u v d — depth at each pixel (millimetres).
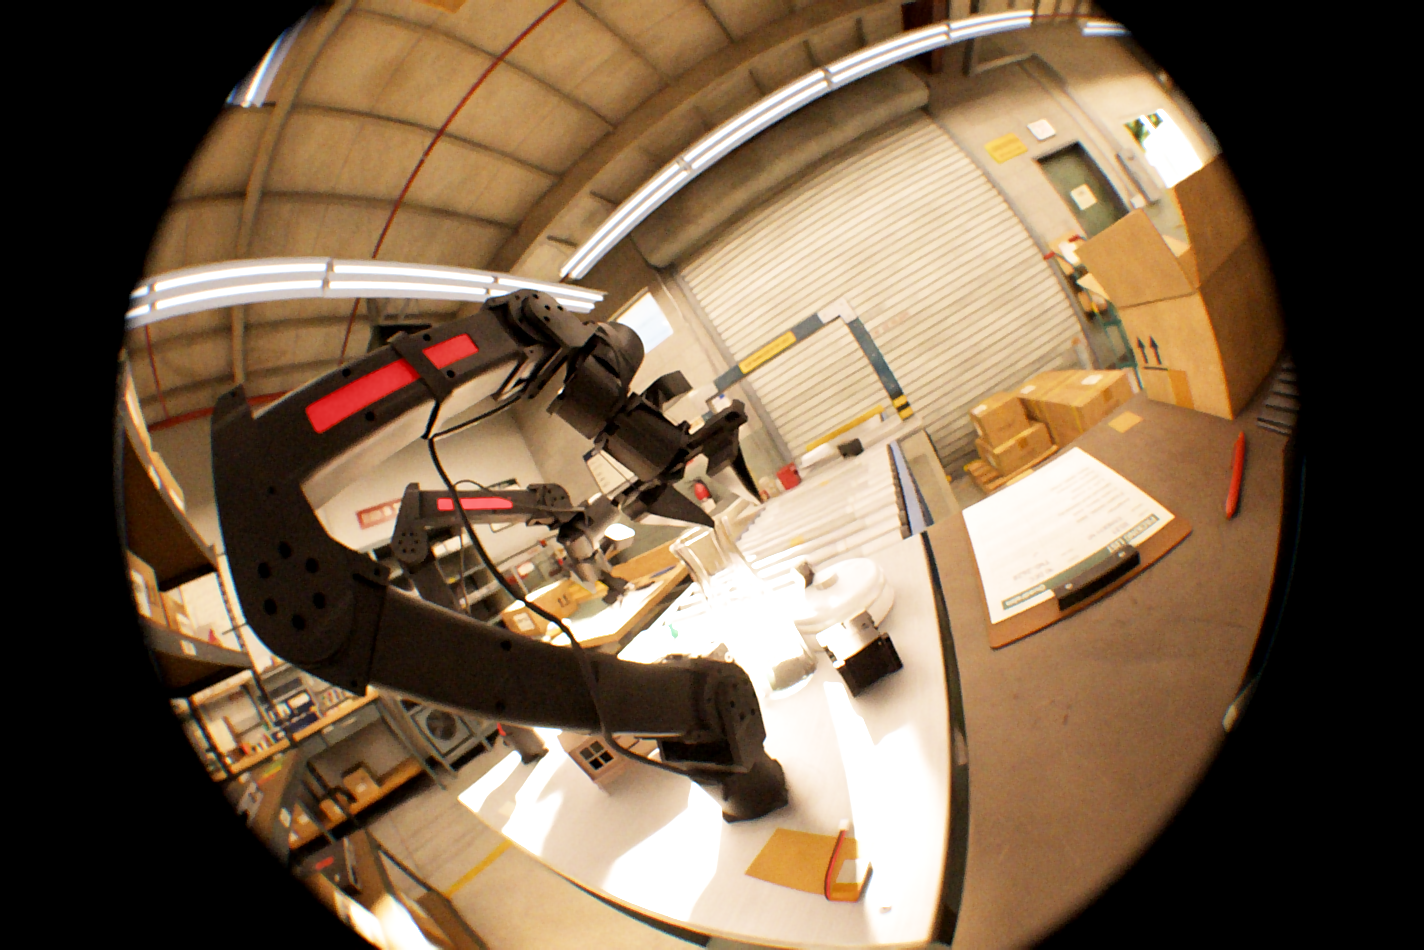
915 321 2712
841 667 294
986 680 203
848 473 1284
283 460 90
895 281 2705
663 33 1417
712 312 3397
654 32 1385
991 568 324
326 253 1458
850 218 2725
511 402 292
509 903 503
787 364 3225
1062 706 126
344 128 790
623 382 301
